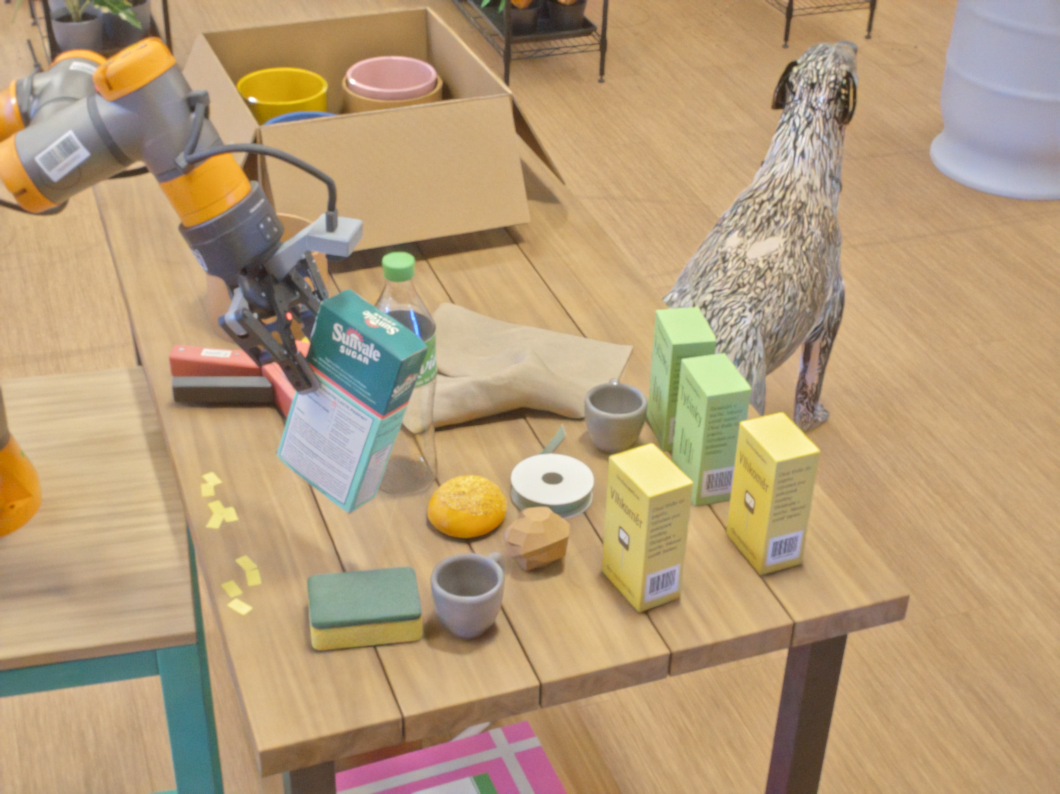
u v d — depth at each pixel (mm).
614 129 4411
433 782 1917
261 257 1276
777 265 2715
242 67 2086
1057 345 3502
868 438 3177
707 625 1364
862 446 3152
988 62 3978
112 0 4016
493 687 1293
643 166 4215
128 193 2021
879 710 2534
